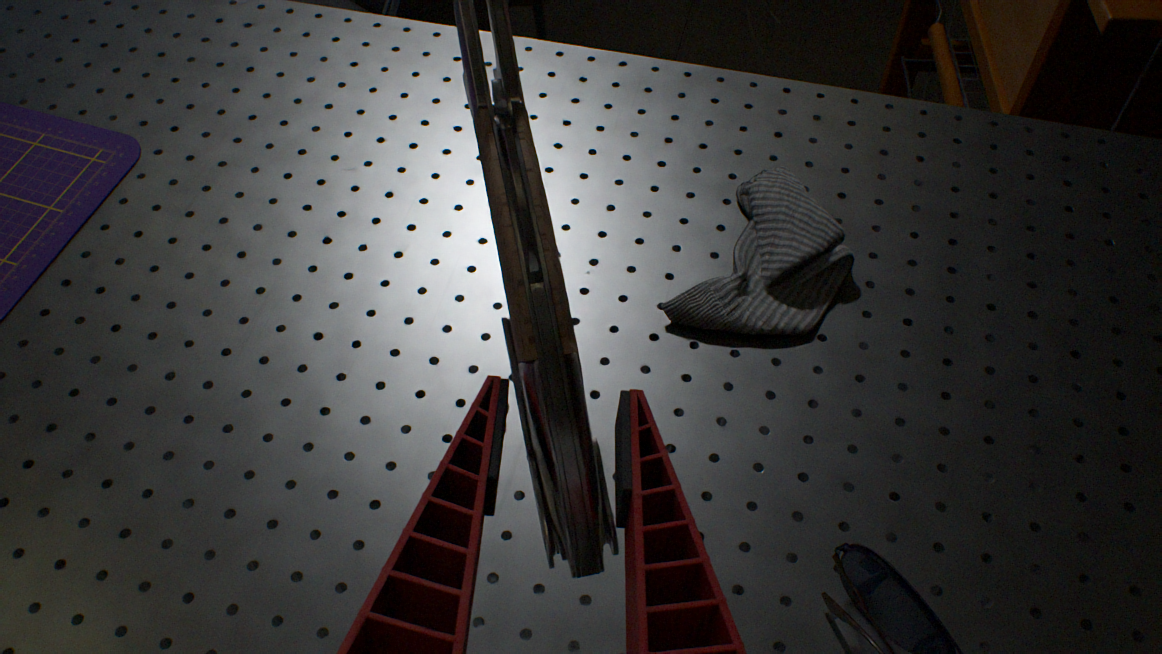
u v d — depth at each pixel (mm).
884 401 596
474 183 704
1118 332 628
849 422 588
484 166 215
